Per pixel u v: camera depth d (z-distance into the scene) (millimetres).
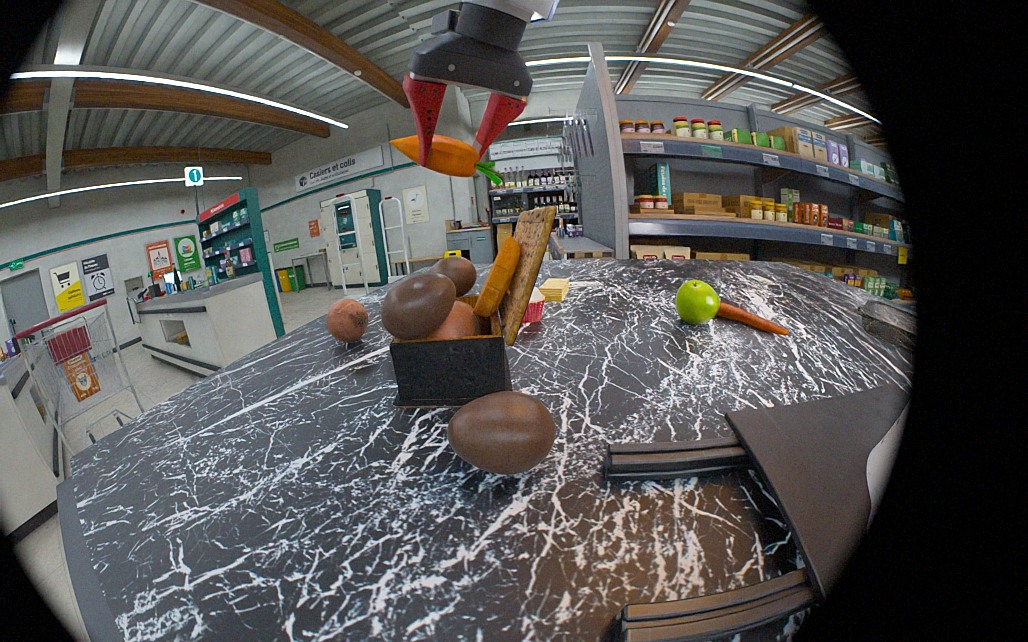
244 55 2441
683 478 138
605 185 1202
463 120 4936
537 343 395
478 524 151
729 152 815
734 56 1921
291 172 6279
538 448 164
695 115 1094
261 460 218
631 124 1029
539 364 337
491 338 259
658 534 109
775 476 82
